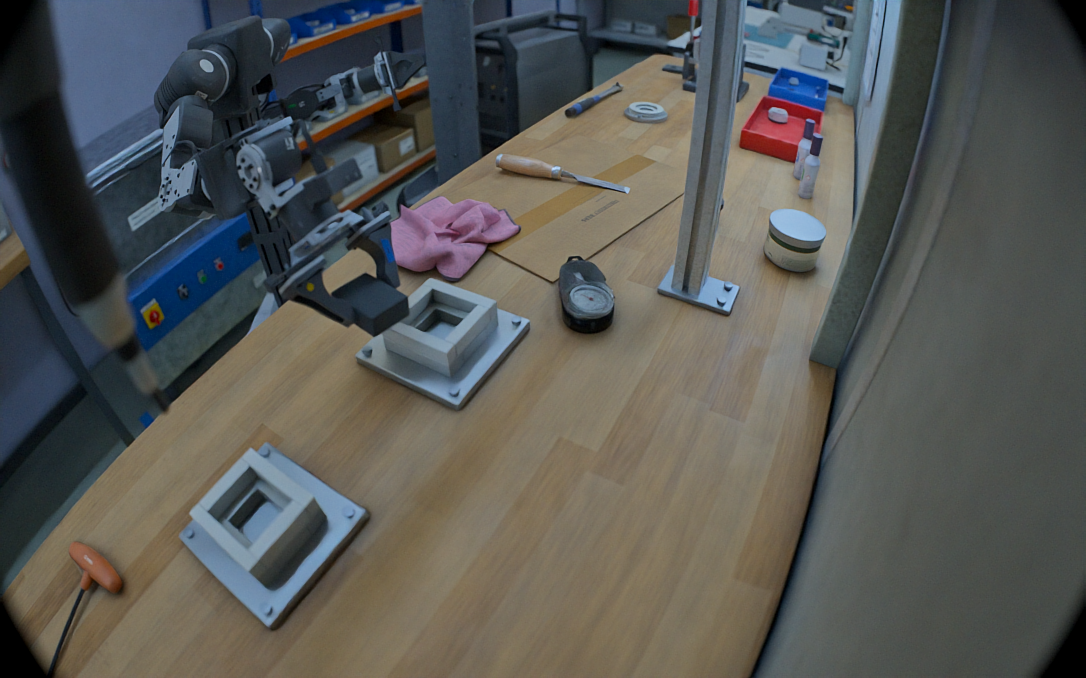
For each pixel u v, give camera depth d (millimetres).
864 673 179
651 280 739
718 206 635
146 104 1709
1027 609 88
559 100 2456
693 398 583
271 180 498
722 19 482
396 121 2874
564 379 608
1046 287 141
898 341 376
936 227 326
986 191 228
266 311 1343
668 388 595
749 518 469
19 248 943
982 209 233
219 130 1521
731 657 368
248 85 775
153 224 1408
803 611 340
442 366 589
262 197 503
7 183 1199
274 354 640
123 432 1442
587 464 524
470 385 586
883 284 501
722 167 582
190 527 431
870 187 461
